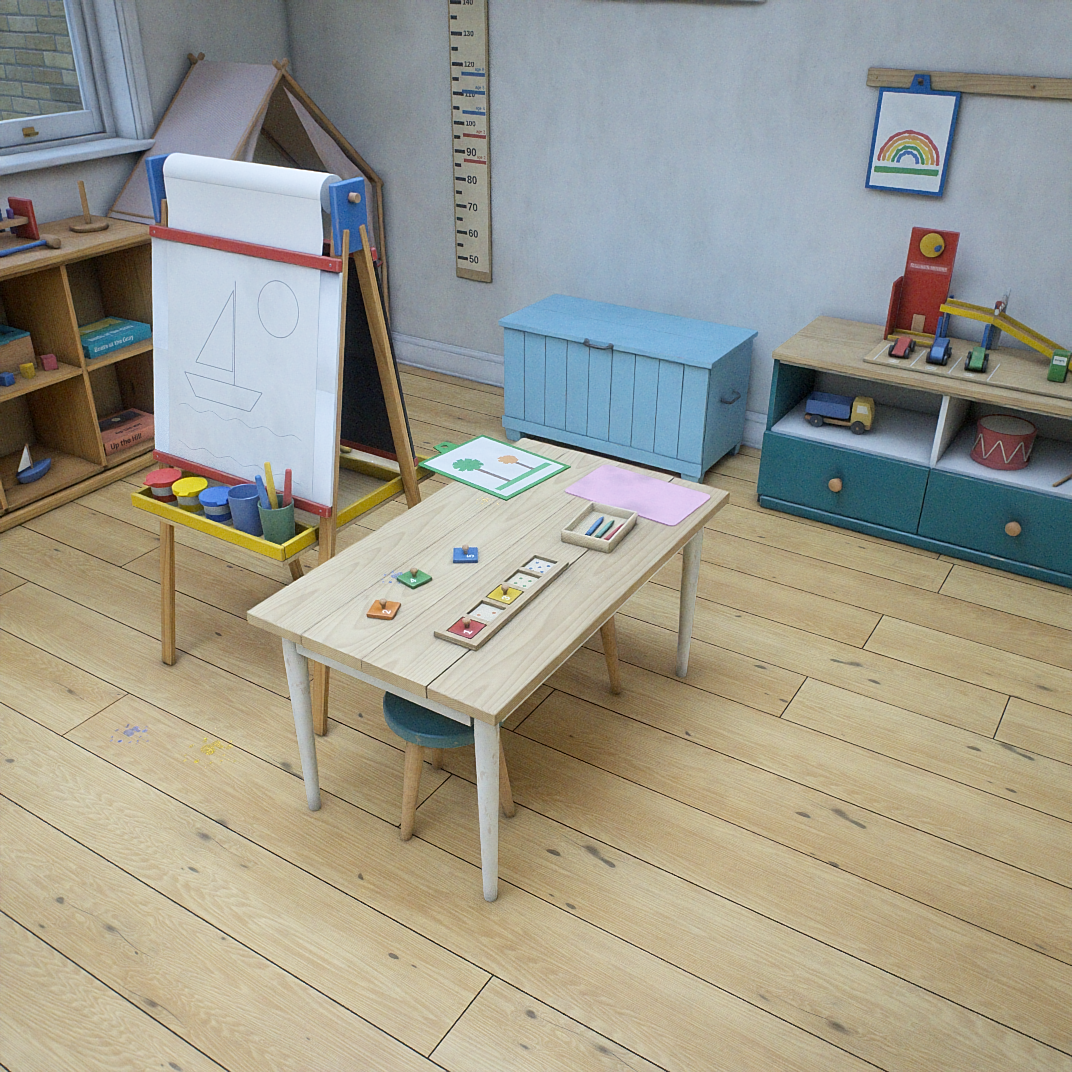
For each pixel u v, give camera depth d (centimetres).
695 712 250.1
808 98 324.5
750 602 291.9
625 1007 180.7
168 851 211.5
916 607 289.9
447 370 445.5
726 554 314.9
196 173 218.3
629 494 237.8
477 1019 178.6
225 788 227.3
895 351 307.1
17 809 221.7
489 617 193.9
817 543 320.8
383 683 189.3
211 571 305.8
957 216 315.5
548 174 383.6
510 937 193.3
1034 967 187.9
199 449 239.0
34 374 330.6
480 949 191.0
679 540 220.8
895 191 322.0
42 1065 171.2
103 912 198.2
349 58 409.4
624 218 374.5
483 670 180.6
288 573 305.0
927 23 299.0
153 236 229.7
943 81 301.4
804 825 218.1
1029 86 290.6
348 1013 179.6
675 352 336.4
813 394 333.4
